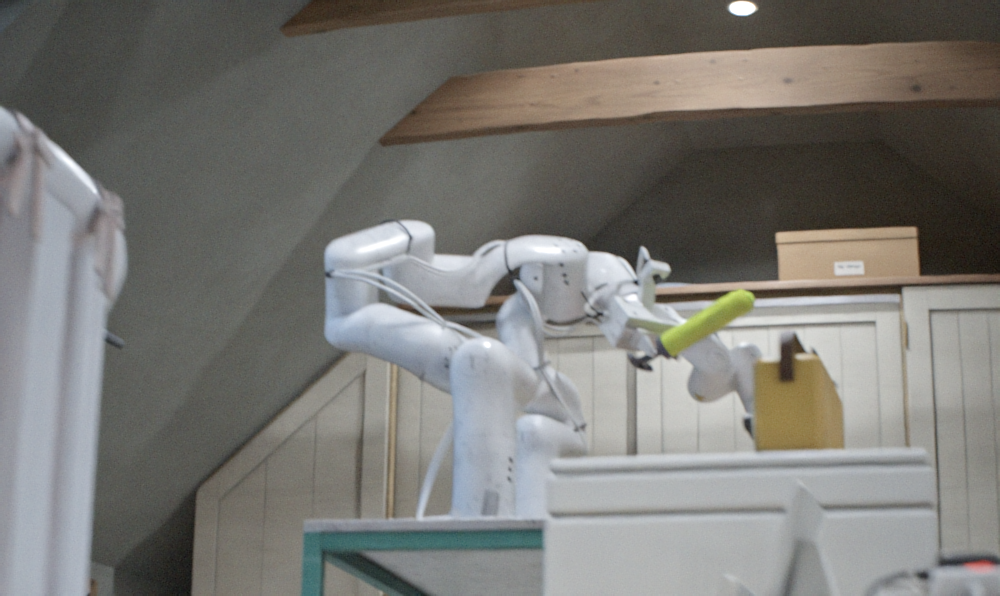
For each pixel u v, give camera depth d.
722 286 4.500
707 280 5.188
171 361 4.287
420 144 4.195
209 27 3.285
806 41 4.421
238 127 3.641
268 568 4.816
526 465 2.896
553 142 4.634
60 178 0.753
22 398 0.728
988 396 4.227
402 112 4.017
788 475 1.432
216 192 3.797
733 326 4.514
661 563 1.456
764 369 1.976
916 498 1.391
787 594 1.221
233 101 3.549
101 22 3.063
